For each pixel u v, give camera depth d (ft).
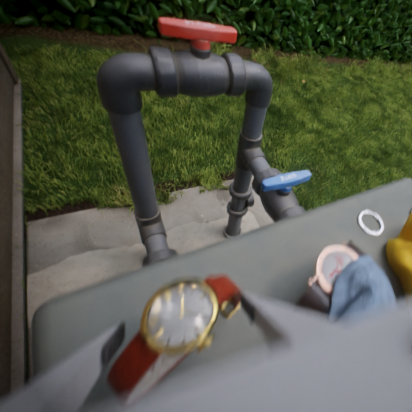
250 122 2.028
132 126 1.529
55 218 2.745
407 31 10.010
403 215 1.059
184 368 0.521
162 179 3.544
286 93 6.265
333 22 7.993
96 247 2.695
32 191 2.805
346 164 5.187
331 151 5.153
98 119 3.731
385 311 0.182
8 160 2.818
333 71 8.144
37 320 0.501
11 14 4.708
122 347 0.511
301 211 1.897
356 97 7.382
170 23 1.295
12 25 4.576
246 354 0.571
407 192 1.173
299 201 4.093
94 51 4.662
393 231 0.978
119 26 5.414
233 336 0.585
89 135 3.616
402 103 8.386
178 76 1.439
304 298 0.561
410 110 8.077
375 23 8.960
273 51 7.345
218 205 3.518
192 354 0.540
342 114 6.436
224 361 0.550
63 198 2.878
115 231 2.860
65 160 3.214
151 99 4.407
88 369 0.296
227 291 0.487
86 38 5.045
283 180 1.813
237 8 6.505
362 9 8.291
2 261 2.192
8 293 2.154
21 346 2.060
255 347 0.586
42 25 4.810
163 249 2.118
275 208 1.900
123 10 5.204
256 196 3.837
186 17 5.954
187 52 1.465
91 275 2.508
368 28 9.289
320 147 5.234
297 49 8.171
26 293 2.311
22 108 3.540
